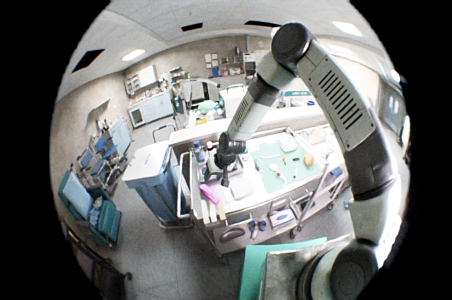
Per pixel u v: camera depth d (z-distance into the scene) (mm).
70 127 937
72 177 704
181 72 4209
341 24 880
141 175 869
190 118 1365
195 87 4156
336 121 121
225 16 2005
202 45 3836
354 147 99
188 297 760
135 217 1503
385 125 2820
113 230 1058
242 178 718
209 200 657
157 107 4130
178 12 1286
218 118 1330
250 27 3118
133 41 1383
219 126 1031
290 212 1105
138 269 900
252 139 1126
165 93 3965
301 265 188
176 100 4342
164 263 1047
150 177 876
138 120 4519
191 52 3887
